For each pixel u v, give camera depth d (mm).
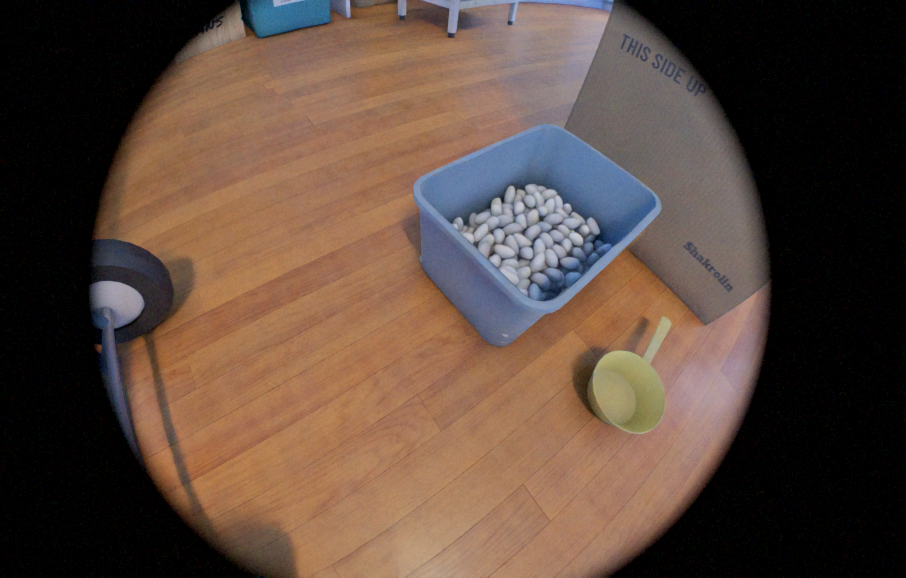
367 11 1287
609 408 410
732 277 419
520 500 346
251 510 317
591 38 1356
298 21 1088
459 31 1181
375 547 311
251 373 404
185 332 425
